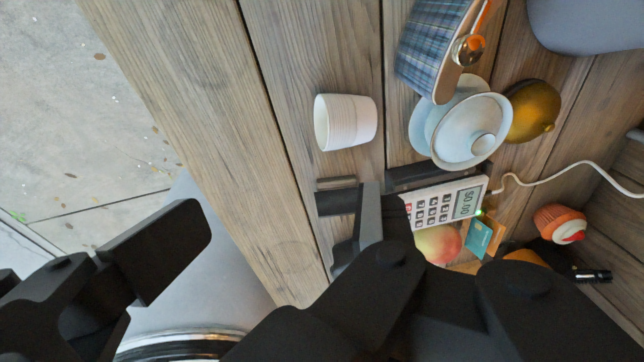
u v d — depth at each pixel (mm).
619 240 480
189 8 237
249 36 273
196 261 616
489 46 297
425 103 308
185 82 276
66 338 65
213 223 715
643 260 449
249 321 591
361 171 388
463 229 472
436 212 381
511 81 329
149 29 243
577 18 248
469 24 190
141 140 1156
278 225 435
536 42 303
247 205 398
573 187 483
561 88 346
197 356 498
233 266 639
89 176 1231
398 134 355
